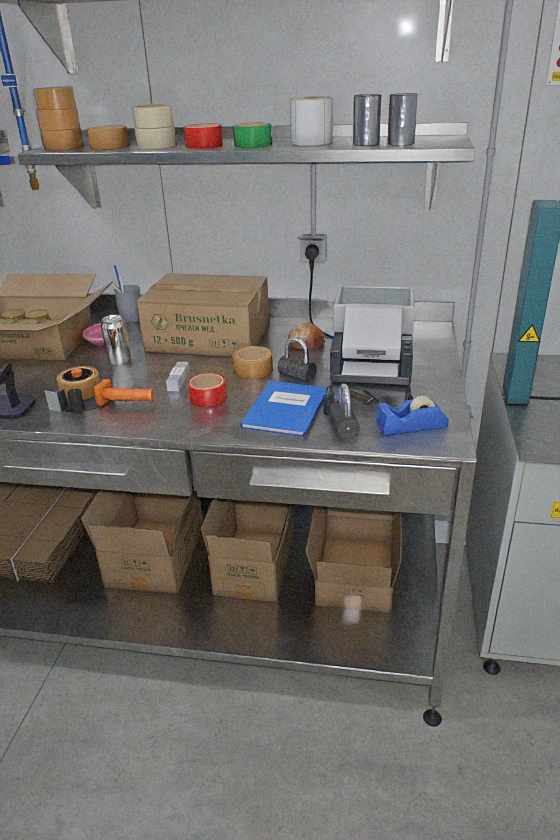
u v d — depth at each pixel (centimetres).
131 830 153.8
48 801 160.4
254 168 180.7
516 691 182.5
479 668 189.5
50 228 199.8
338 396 154.8
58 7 166.0
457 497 135.7
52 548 200.4
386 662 170.1
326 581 182.3
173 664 194.4
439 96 164.2
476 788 159.6
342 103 168.7
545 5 151.1
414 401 139.5
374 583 179.1
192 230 192.8
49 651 200.1
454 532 140.5
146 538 182.1
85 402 156.2
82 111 180.4
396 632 178.5
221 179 183.7
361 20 158.6
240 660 174.6
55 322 177.5
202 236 193.2
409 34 158.4
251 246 192.3
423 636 177.0
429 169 173.0
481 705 179.1
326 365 169.6
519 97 161.5
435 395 153.6
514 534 157.2
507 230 178.2
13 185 194.7
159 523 221.1
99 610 189.1
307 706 180.7
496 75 159.9
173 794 160.8
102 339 182.9
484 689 183.4
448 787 160.0
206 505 230.1
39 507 218.5
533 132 164.9
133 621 185.1
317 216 184.6
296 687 186.1
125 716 179.9
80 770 166.9
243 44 165.4
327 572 178.3
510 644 176.4
